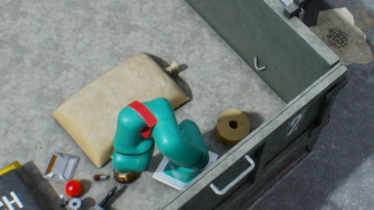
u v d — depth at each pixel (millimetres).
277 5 2057
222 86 2323
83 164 2038
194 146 1740
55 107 2139
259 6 2108
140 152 1749
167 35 2413
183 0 2533
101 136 2016
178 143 1654
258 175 2025
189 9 2511
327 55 1972
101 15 2408
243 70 2385
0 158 1995
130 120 1644
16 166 1934
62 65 2243
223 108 2267
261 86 2357
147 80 2166
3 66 2194
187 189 1628
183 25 2457
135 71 2175
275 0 2068
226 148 2174
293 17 2039
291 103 1850
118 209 1972
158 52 2357
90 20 2384
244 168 1936
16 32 2287
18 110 2106
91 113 2051
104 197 1986
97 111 2057
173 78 2302
